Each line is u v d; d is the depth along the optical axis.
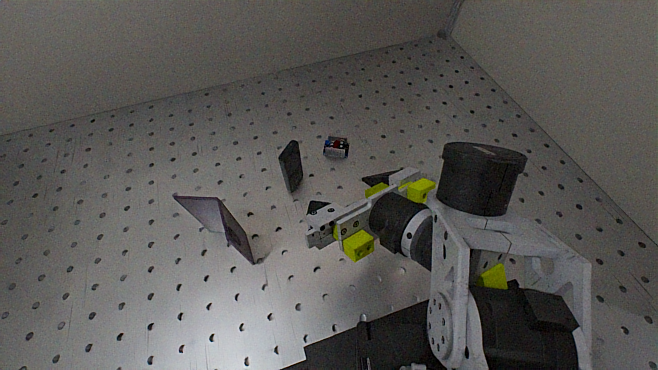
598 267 0.507
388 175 0.390
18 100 0.658
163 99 0.770
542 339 0.156
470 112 0.726
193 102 0.761
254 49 0.738
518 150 0.648
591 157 0.591
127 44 0.632
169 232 0.564
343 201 0.591
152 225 0.573
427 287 0.497
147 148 0.680
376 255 0.529
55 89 0.664
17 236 0.568
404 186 0.366
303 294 0.496
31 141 0.702
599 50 0.526
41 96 0.667
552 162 0.629
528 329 0.158
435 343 0.184
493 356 0.155
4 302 0.502
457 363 0.164
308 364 0.412
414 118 0.709
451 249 0.181
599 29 0.517
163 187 0.621
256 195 0.604
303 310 0.483
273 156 0.658
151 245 0.562
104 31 0.597
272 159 0.653
